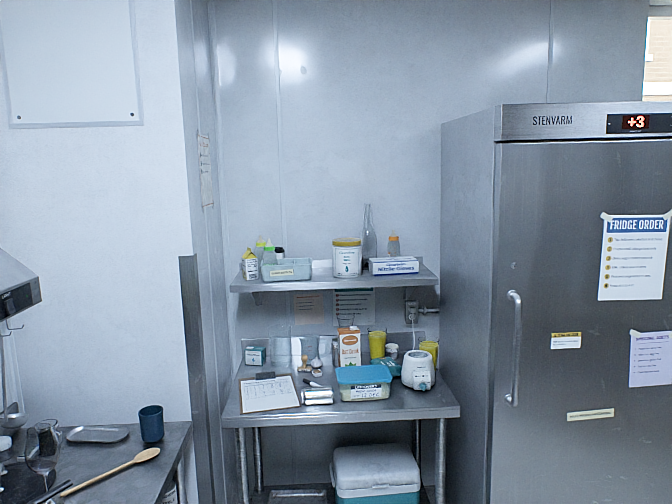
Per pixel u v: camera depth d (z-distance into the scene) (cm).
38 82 159.2
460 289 201.2
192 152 175.6
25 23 156.1
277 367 225.6
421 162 229.1
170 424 176.7
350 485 203.3
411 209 232.6
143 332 175.0
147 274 171.6
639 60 225.9
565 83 226.1
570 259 160.9
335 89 221.9
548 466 173.1
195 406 180.3
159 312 174.1
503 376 166.6
